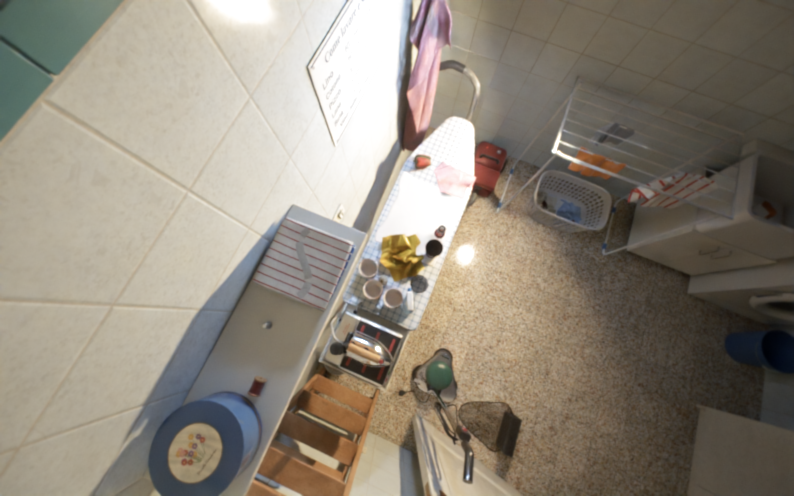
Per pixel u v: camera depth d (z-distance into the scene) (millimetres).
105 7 288
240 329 722
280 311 734
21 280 312
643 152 1954
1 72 243
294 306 738
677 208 1921
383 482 1462
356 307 1298
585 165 1477
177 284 524
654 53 1418
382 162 1558
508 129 2246
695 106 1563
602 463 1964
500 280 2256
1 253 289
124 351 472
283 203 761
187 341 612
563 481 1934
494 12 1534
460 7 1579
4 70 244
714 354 2147
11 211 284
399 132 1655
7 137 263
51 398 391
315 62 644
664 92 1561
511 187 2449
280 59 547
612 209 2397
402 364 2096
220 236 581
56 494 457
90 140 321
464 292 2229
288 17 525
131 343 479
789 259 1703
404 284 1357
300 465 1064
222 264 622
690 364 2128
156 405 598
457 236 2337
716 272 2085
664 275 2286
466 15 1604
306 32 586
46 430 402
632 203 2432
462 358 2112
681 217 1860
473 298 2219
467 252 2306
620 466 1961
